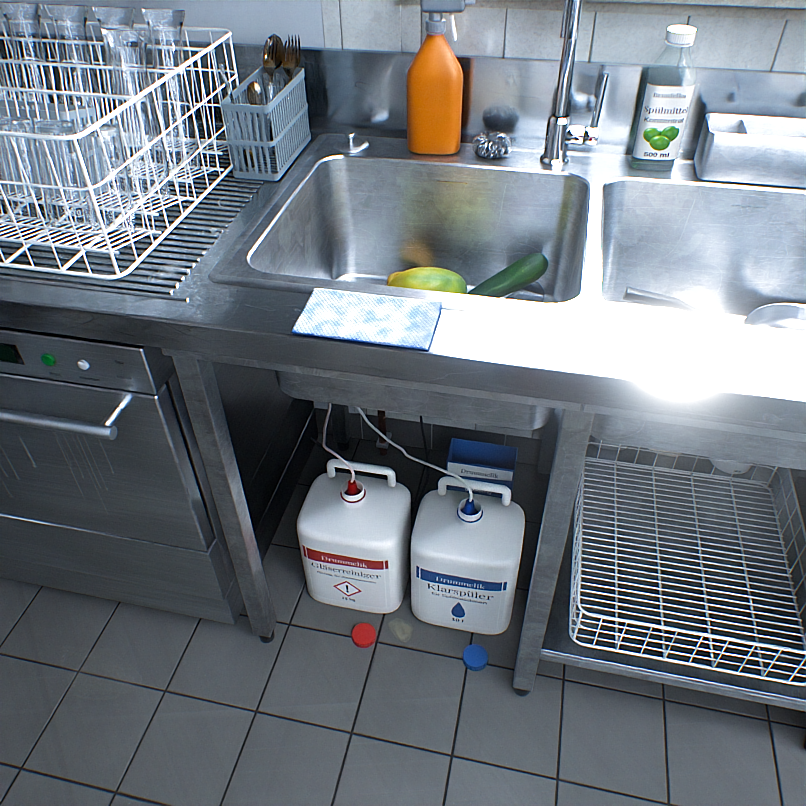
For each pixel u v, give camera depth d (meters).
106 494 1.315
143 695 1.500
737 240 1.280
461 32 1.288
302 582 1.701
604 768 1.377
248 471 1.517
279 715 1.465
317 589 1.621
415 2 1.269
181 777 1.377
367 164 1.346
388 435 2.002
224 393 1.344
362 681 1.515
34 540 1.491
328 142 1.392
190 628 1.615
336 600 1.630
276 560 1.750
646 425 1.080
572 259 1.327
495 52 1.298
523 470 1.959
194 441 1.249
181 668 1.543
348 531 1.479
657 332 0.917
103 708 1.480
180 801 1.345
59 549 1.493
